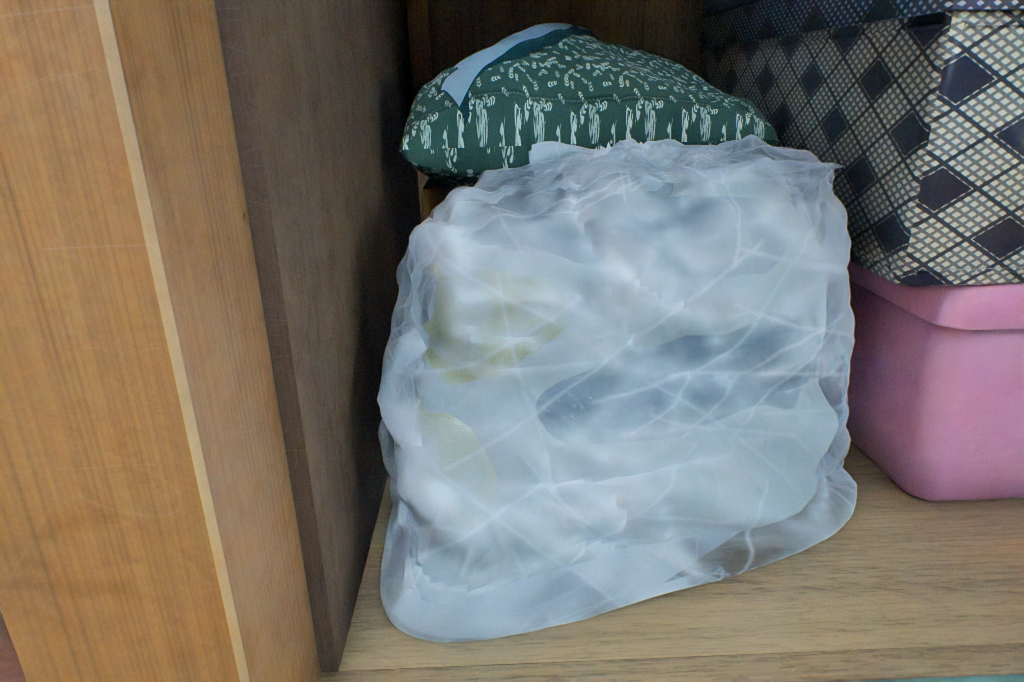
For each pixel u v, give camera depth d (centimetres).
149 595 29.7
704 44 92.5
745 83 79.4
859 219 55.7
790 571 52.3
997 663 43.7
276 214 34.5
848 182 57.3
